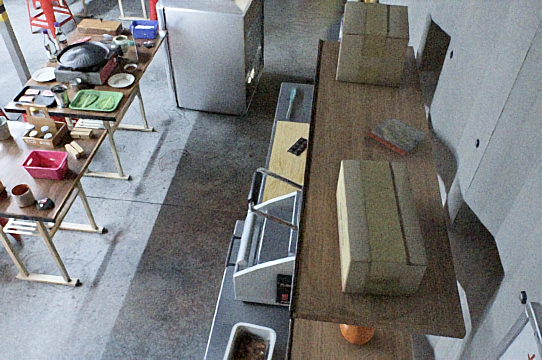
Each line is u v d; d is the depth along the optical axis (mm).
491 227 735
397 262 669
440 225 830
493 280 722
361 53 1101
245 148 3584
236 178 3348
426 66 1207
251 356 1477
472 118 891
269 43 4758
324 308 711
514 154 656
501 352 538
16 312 2584
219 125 3787
